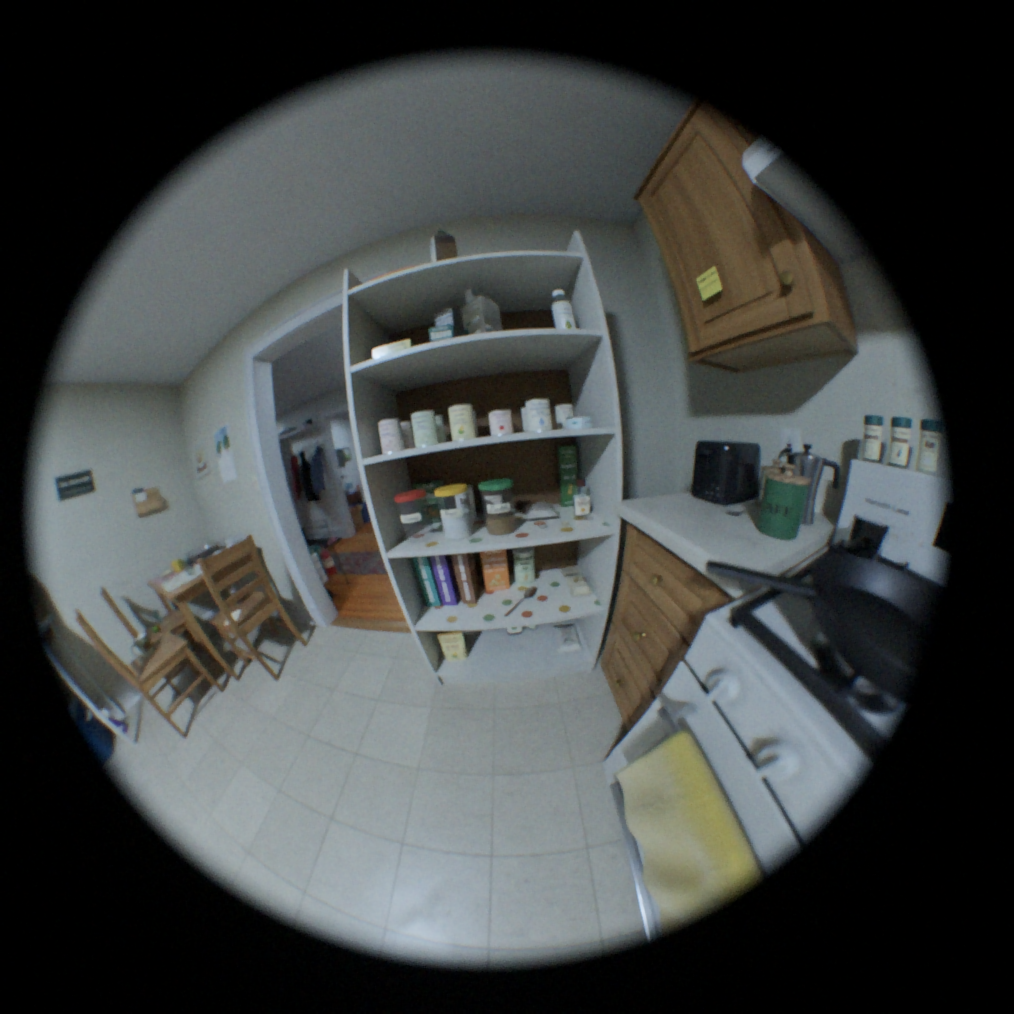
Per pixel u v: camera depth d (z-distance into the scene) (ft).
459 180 1.159
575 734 1.967
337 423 13.952
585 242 1.983
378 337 2.222
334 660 3.434
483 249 2.150
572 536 2.157
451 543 2.361
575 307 1.872
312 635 4.067
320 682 2.855
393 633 4.315
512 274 1.639
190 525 3.344
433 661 2.968
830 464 0.513
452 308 2.008
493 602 2.979
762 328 0.627
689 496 1.830
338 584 6.412
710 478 1.517
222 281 1.156
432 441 2.125
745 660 0.414
